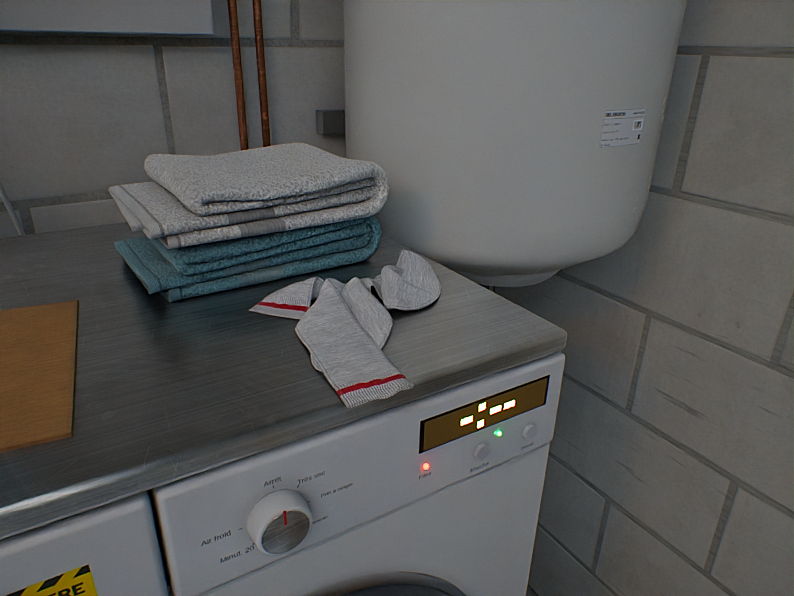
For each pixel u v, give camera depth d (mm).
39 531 348
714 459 1025
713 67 893
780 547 954
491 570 629
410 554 544
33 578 351
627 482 1208
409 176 778
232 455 396
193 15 854
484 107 703
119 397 433
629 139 752
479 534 592
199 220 569
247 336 525
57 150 865
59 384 442
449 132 728
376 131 797
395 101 755
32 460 368
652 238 1044
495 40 671
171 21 842
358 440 450
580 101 699
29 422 398
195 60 918
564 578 1447
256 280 629
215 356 491
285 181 612
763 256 886
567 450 1344
